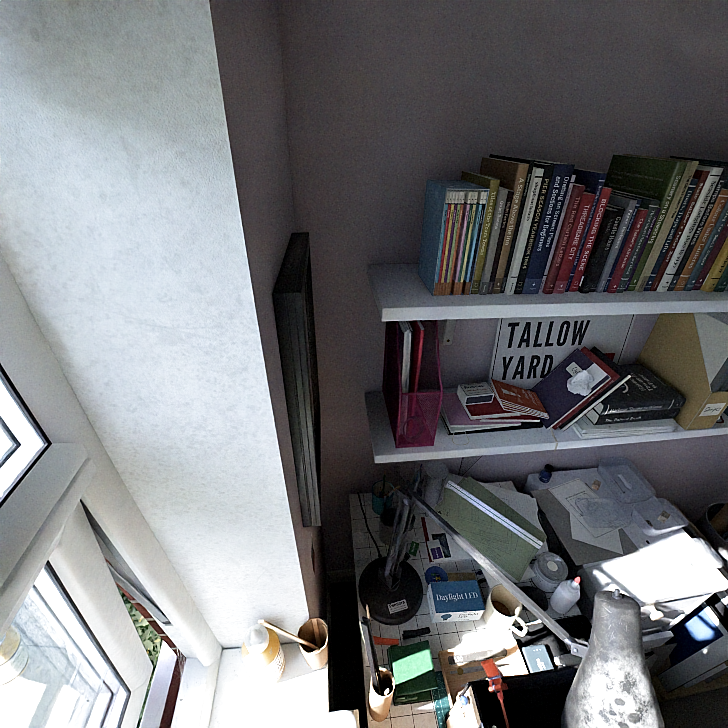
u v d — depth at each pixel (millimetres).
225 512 476
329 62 629
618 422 909
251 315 322
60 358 326
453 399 998
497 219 620
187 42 214
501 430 926
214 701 658
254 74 350
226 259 292
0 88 214
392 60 636
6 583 259
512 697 685
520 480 1385
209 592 594
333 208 771
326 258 830
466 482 1226
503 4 603
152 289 299
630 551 1061
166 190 259
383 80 652
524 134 723
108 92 223
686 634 1223
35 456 313
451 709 703
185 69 221
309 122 678
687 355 920
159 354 334
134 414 370
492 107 692
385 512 1076
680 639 1243
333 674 1376
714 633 1131
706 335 871
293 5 580
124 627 535
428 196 682
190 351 336
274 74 510
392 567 877
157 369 343
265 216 392
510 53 644
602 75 675
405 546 864
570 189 609
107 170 248
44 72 213
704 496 1623
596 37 639
